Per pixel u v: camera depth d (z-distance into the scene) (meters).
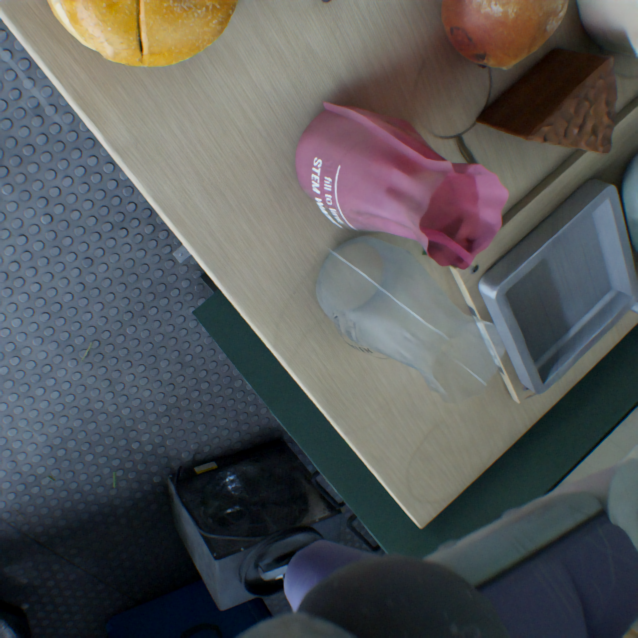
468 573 0.062
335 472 0.924
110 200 1.257
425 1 0.496
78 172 1.205
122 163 0.441
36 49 0.385
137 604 1.734
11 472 1.392
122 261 1.321
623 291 0.738
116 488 1.544
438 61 0.525
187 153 0.459
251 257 0.519
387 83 0.512
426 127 0.547
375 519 0.849
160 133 0.444
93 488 1.513
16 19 0.372
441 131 0.556
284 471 1.618
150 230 1.322
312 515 1.493
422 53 0.515
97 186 1.233
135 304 1.374
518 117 0.536
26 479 1.417
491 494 0.798
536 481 0.782
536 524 0.069
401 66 0.511
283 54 0.462
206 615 1.714
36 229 1.211
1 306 1.237
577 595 0.064
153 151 0.447
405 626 0.054
